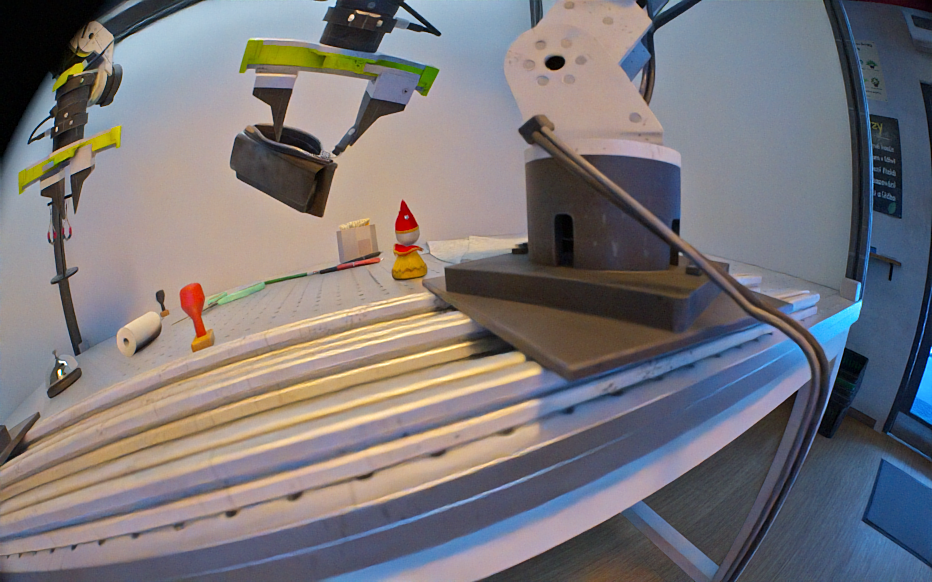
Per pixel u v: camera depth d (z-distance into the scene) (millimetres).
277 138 225
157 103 329
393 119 702
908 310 1057
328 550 95
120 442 99
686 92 480
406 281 398
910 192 816
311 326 199
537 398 129
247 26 361
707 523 1093
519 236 885
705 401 166
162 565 63
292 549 88
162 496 72
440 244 651
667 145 578
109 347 369
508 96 800
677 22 398
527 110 154
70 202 259
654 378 161
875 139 861
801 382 291
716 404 175
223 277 651
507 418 124
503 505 124
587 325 144
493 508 122
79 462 80
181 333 325
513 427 128
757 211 470
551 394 131
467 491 111
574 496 159
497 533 144
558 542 169
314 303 346
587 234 167
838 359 382
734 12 292
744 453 1402
